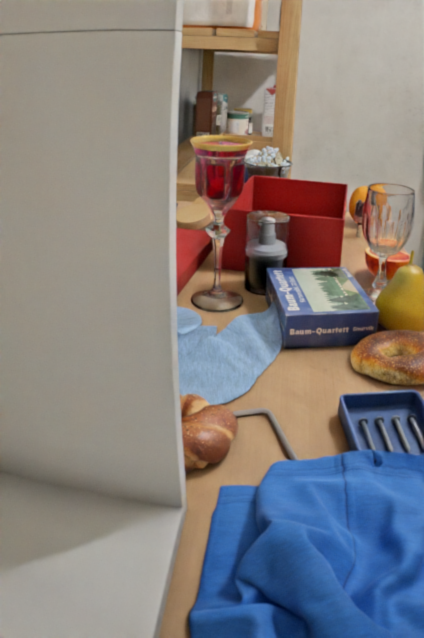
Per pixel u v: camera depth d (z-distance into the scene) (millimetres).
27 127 274
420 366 544
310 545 276
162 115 273
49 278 297
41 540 285
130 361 310
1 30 260
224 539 328
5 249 293
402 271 661
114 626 230
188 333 628
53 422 325
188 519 349
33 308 302
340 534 322
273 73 2230
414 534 319
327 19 2170
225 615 240
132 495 340
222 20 1224
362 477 381
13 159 279
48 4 257
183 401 454
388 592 278
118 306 300
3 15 258
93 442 328
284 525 294
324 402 516
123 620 236
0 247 292
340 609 233
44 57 264
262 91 2249
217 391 513
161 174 281
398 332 610
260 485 375
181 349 590
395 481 388
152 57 265
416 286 654
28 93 269
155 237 289
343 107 2264
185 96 1923
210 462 402
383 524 340
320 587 247
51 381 316
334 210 1038
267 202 1048
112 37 262
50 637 210
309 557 267
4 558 260
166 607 266
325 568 259
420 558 300
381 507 353
